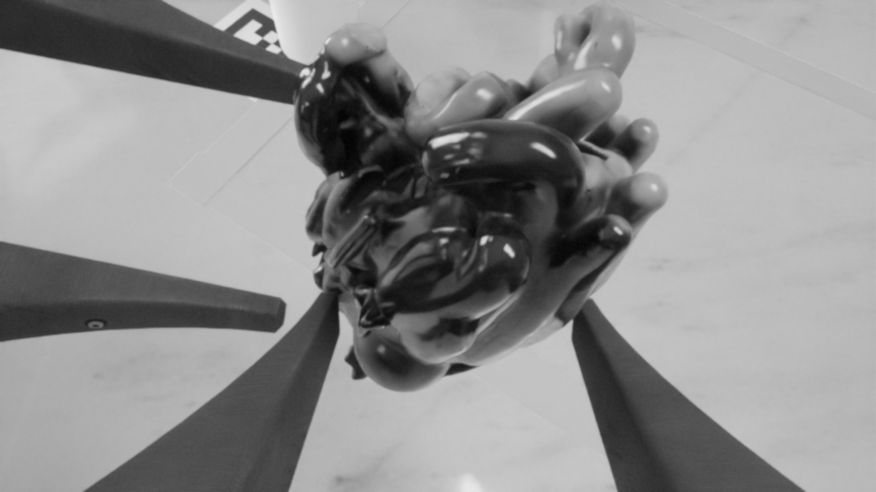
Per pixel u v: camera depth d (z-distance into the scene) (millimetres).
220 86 145
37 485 368
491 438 393
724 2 605
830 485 385
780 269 460
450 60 551
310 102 83
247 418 80
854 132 529
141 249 449
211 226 460
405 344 98
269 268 445
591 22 70
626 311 439
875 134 529
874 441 399
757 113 535
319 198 101
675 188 493
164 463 71
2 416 387
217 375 406
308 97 82
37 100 513
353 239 86
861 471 390
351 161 107
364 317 100
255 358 412
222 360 411
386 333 128
